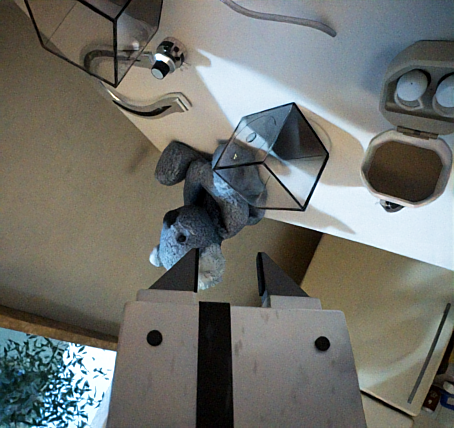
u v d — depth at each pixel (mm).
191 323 116
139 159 665
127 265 753
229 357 108
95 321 734
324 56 193
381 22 152
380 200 300
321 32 176
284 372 108
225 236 447
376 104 210
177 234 415
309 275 1123
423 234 344
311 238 1690
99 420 1040
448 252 347
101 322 750
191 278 152
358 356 949
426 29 144
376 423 857
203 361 107
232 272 1152
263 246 1272
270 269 160
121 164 634
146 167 688
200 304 120
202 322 116
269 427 98
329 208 414
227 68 250
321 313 123
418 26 145
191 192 459
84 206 605
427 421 1252
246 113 304
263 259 164
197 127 376
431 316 866
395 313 927
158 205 760
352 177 319
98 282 702
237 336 115
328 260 1101
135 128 625
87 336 659
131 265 763
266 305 147
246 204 431
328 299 1059
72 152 540
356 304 1002
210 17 203
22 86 427
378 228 392
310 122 270
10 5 371
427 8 135
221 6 190
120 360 106
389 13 146
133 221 718
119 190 656
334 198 382
